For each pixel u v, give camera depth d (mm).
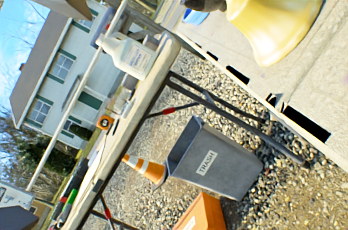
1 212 94
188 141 1646
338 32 209
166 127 3735
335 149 162
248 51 344
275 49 262
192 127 1628
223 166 1478
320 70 207
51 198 44319
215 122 2391
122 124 1167
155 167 2880
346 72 183
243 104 2108
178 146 1650
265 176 1488
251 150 1707
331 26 227
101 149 1426
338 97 178
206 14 657
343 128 164
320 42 230
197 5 511
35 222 95
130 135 1109
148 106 1137
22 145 26292
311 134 184
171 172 1503
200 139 1416
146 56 1173
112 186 5160
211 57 474
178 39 3505
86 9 89
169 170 1514
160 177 2865
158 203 2670
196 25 739
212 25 578
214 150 1444
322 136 175
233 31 435
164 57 1030
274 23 255
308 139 200
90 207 1254
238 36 403
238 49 378
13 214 95
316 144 188
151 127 4591
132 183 3940
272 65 274
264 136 1298
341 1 227
